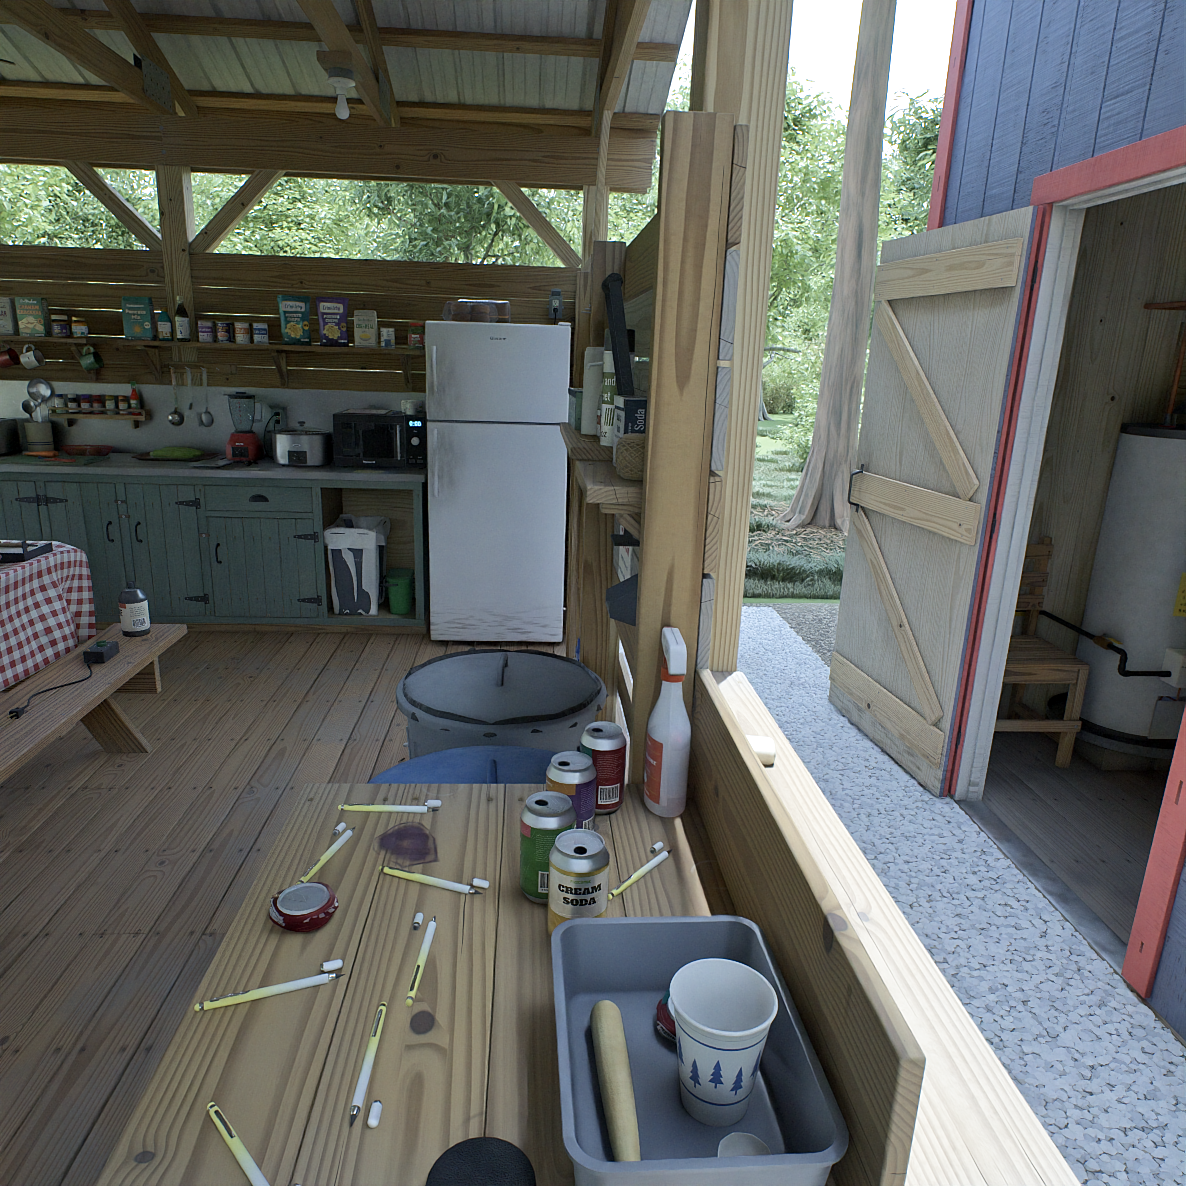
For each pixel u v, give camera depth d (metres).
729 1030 0.779
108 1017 2.040
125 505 4.506
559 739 2.137
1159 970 2.165
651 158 4.705
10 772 2.319
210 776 3.191
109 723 3.310
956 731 3.122
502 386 4.294
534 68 4.632
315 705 3.850
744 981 0.767
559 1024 0.732
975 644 3.036
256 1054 0.798
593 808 1.131
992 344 2.840
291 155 4.597
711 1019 0.781
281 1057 0.795
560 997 0.762
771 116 1.438
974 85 3.144
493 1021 0.847
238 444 4.759
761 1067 0.795
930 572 3.217
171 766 3.253
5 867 2.601
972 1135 0.692
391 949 0.943
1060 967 2.329
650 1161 0.610
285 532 4.594
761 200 1.473
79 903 2.448
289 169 4.615
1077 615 3.837
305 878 1.051
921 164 14.920
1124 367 3.546
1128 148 2.288
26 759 2.392
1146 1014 2.171
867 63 7.279
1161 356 3.542
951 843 2.917
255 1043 0.810
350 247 13.189
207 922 2.389
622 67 3.523
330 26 3.298
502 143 4.641
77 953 2.253
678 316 1.147
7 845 2.714
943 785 3.178
